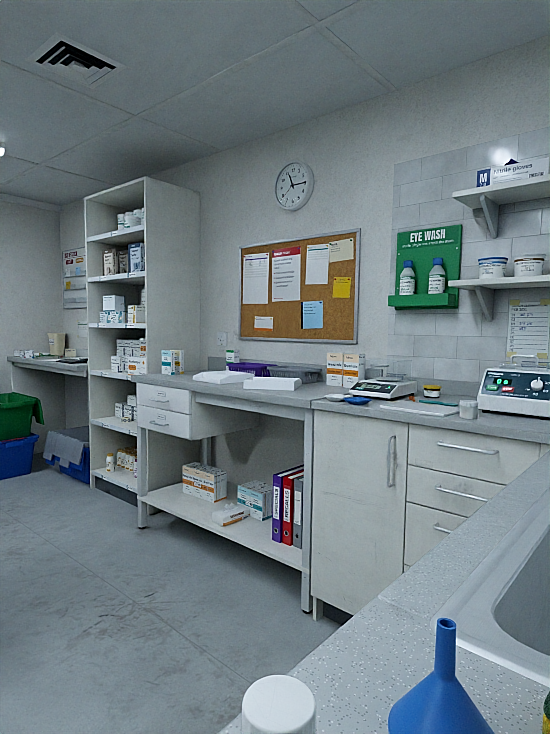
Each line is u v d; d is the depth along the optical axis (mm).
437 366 2126
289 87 2187
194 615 1963
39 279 4347
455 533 651
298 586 2193
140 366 3041
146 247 2847
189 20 1729
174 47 1894
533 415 1518
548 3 1623
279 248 2690
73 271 4286
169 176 3330
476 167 1971
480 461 1448
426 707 311
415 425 1580
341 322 2443
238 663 1688
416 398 1946
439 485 1529
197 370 3078
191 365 3169
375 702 355
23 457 3740
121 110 2439
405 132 2172
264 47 1883
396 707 335
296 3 1625
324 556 1862
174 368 2778
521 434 1349
